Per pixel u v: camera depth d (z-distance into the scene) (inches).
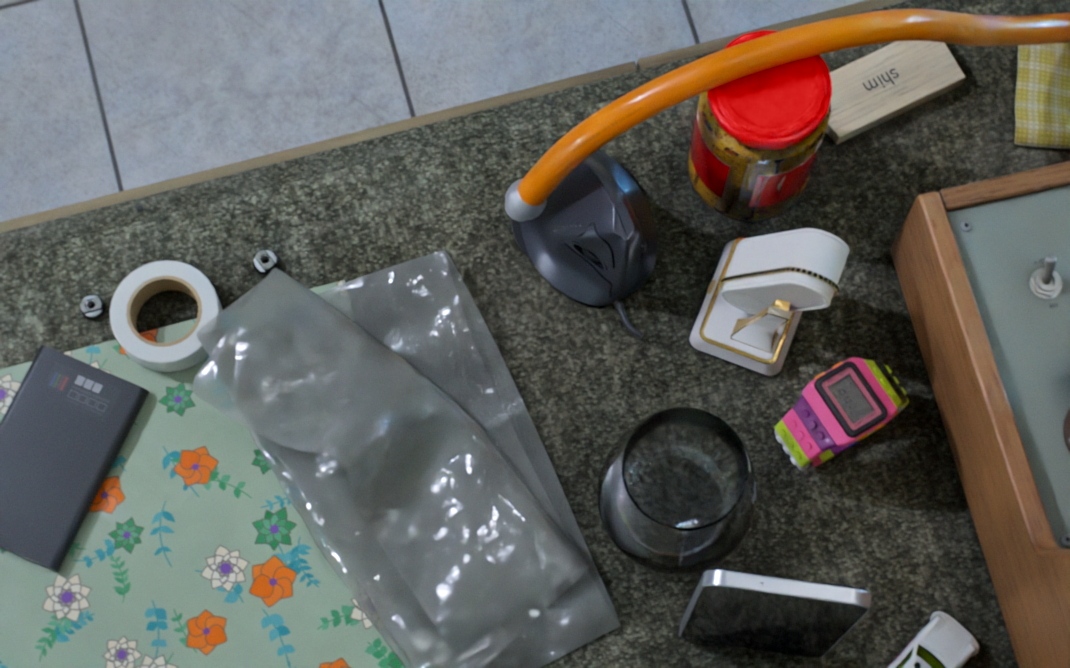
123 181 78.66
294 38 80.56
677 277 44.08
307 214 44.54
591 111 45.30
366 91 79.85
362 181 44.78
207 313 42.95
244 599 41.82
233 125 79.40
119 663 41.41
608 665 41.46
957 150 45.01
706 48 45.96
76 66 80.18
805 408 40.85
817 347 43.58
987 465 40.06
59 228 44.44
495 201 44.63
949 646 40.96
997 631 41.68
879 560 42.14
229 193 44.70
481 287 44.01
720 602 36.99
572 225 42.49
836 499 42.54
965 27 42.18
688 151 45.00
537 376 43.38
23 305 43.88
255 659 41.43
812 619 37.30
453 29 80.69
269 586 41.90
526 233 44.07
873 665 41.46
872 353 43.54
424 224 44.46
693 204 44.61
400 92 79.84
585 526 42.36
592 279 43.32
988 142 45.07
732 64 39.76
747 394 43.26
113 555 42.10
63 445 42.45
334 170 44.87
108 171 78.79
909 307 43.29
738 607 37.21
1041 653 39.26
